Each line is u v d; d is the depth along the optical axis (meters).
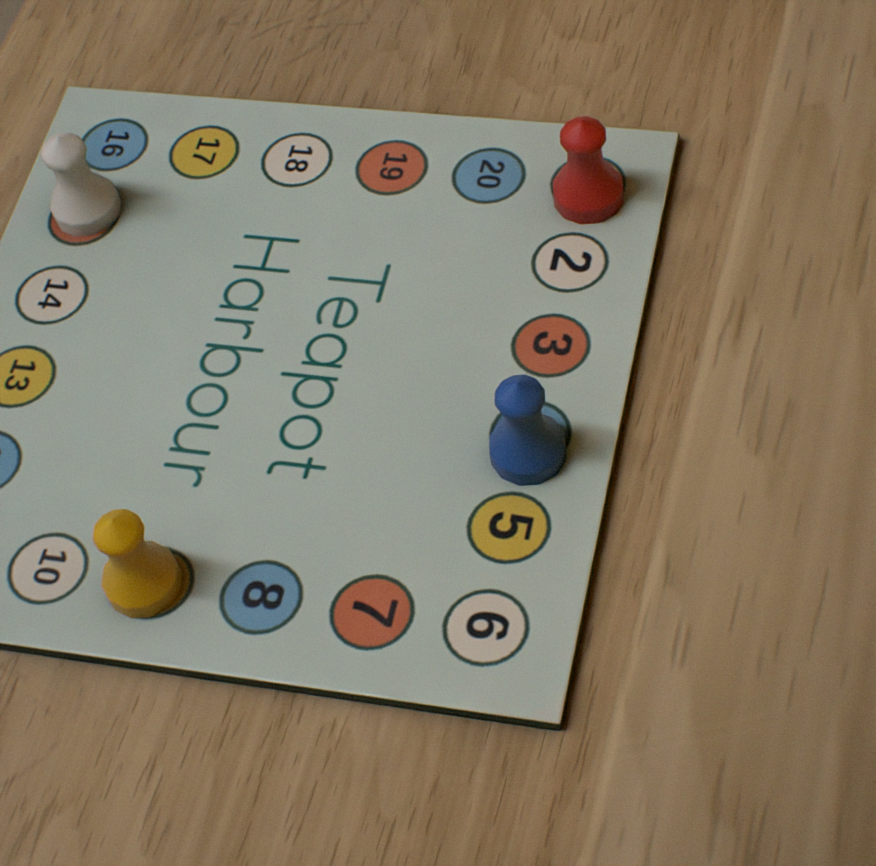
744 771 0.209
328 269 0.513
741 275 0.248
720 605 0.221
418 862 0.420
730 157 0.523
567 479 0.466
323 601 0.455
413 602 0.452
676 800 0.209
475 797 0.427
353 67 0.560
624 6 0.561
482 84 0.550
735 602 0.221
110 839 0.432
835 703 0.213
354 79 0.558
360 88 0.555
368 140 0.538
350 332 0.500
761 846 0.204
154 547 0.458
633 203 0.513
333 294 0.508
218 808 0.433
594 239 0.508
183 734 0.445
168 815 0.434
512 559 0.456
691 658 0.218
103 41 0.580
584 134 0.492
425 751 0.435
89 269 0.523
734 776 0.209
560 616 0.445
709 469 0.232
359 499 0.471
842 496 0.227
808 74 0.266
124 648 0.455
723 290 0.247
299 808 0.431
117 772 0.441
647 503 0.465
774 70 0.268
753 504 0.228
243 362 0.499
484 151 0.530
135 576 0.451
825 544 0.224
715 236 0.508
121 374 0.501
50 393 0.501
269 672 0.446
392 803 0.429
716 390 0.238
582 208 0.507
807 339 0.241
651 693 0.216
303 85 0.559
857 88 0.264
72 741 0.447
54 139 0.512
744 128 0.529
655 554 0.227
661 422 0.477
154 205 0.534
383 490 0.471
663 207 0.511
